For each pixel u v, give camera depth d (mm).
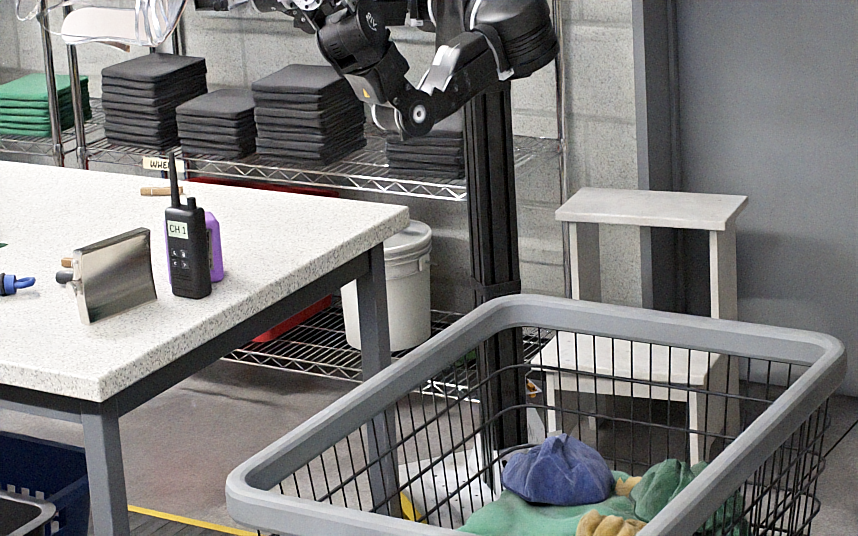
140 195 3445
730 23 4855
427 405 5101
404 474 3455
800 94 4806
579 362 4544
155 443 5004
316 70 4995
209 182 5540
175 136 5164
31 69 5864
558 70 4912
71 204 3426
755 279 4989
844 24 4705
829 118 4782
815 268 4897
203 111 5026
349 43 2838
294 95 4869
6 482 3650
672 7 4897
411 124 2894
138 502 4690
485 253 3223
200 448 4955
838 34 4719
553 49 3003
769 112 4859
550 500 2761
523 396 3302
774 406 2527
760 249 4962
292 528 2374
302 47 5337
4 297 3000
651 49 4846
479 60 2952
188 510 4630
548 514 2763
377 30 2852
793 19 4768
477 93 2966
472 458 3415
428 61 5142
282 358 5057
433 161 4704
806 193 4861
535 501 2772
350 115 4959
